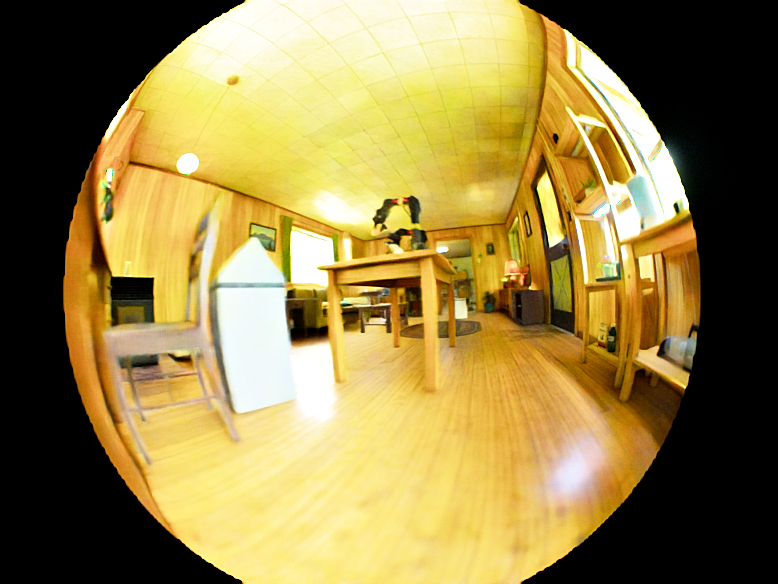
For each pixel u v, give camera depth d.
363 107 1.645
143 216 1.359
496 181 3.148
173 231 1.854
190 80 0.552
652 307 0.440
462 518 0.281
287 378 1.033
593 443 0.324
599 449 0.280
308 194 3.495
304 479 0.456
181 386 0.934
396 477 0.484
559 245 1.958
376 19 0.581
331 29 0.643
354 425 0.819
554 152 0.983
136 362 0.938
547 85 0.851
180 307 1.986
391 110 1.711
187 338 0.513
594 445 0.312
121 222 1.029
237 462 0.458
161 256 1.708
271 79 1.029
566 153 0.933
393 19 0.582
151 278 1.193
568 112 0.565
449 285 2.146
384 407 0.985
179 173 1.751
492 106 1.473
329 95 1.414
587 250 1.295
